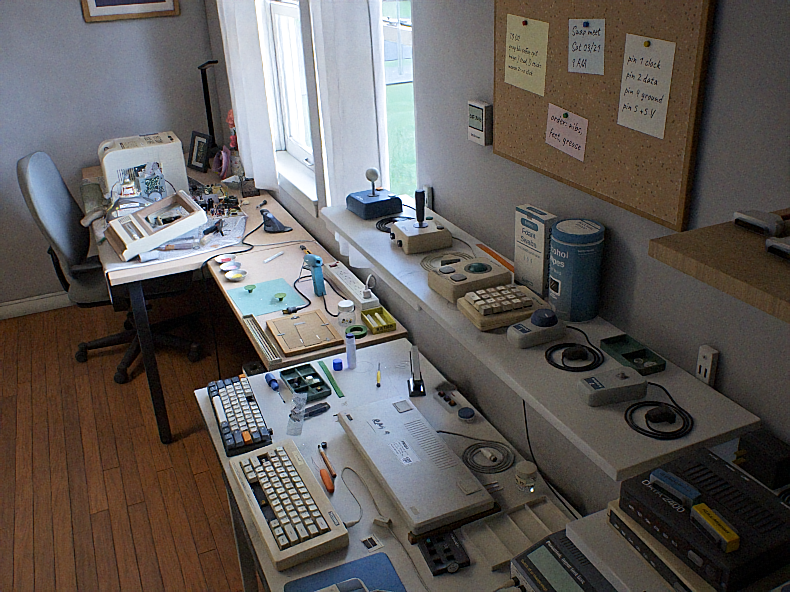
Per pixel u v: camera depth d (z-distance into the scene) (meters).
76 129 3.853
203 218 2.778
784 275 0.674
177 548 2.449
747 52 0.925
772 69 0.898
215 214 3.109
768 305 0.645
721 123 0.985
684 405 1.041
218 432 1.741
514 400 1.677
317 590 1.258
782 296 0.637
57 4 3.615
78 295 3.234
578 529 0.878
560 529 1.408
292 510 1.443
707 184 1.029
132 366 3.528
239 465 1.584
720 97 0.978
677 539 0.770
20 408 3.243
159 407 2.890
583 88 1.203
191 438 2.992
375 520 1.440
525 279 1.391
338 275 2.443
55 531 2.545
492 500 1.435
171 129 4.042
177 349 3.659
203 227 2.998
